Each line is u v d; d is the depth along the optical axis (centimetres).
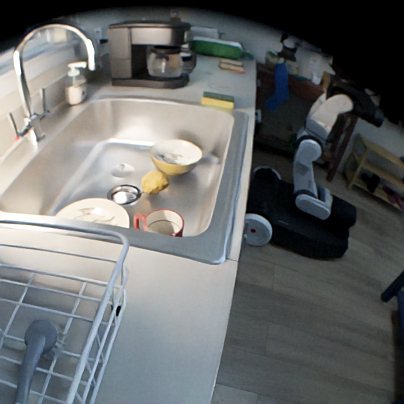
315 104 93.8
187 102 70.5
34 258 47.1
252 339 140.9
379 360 136.2
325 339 140.9
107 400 38.6
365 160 170.0
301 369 135.2
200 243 47.6
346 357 137.2
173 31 52.5
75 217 73.6
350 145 172.1
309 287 152.5
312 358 137.2
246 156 58.7
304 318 145.3
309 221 149.8
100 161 84.3
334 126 163.6
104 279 45.3
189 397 38.7
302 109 163.2
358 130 154.5
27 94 48.8
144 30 53.3
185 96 73.3
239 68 91.8
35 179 63.3
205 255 46.5
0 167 58.6
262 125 174.6
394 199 182.1
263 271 155.6
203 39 94.7
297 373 134.4
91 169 82.6
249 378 133.9
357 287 153.7
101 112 76.4
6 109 55.8
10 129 58.9
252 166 193.4
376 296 151.8
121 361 40.5
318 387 131.7
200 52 103.0
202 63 95.1
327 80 121.2
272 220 148.4
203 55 104.4
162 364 40.4
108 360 40.6
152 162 83.5
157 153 80.4
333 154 181.1
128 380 39.6
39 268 46.3
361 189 194.4
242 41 123.1
